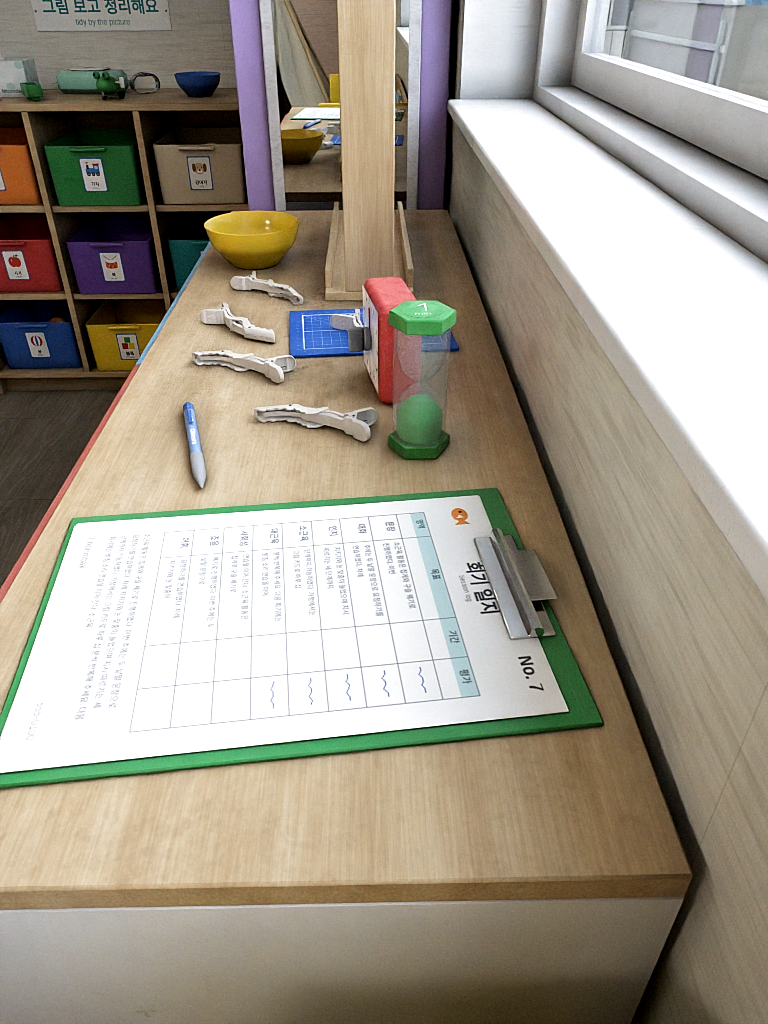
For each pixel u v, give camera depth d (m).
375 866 0.338
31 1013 0.399
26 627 0.465
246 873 0.336
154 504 0.574
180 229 2.415
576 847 0.345
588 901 0.344
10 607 0.480
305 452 0.637
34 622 0.465
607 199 0.664
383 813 0.360
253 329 0.829
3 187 2.182
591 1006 0.406
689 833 0.368
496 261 0.902
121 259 2.281
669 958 0.396
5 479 2.091
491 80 1.227
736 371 0.370
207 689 0.418
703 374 0.368
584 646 0.450
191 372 0.769
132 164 2.132
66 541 0.531
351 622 0.462
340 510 0.560
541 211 0.630
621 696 0.418
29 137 2.082
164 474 0.609
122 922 0.348
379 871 0.336
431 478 0.603
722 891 0.334
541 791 0.369
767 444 0.312
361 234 0.894
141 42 2.275
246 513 0.557
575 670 0.430
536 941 0.365
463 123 1.041
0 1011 0.397
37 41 2.268
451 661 0.435
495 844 0.347
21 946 0.358
